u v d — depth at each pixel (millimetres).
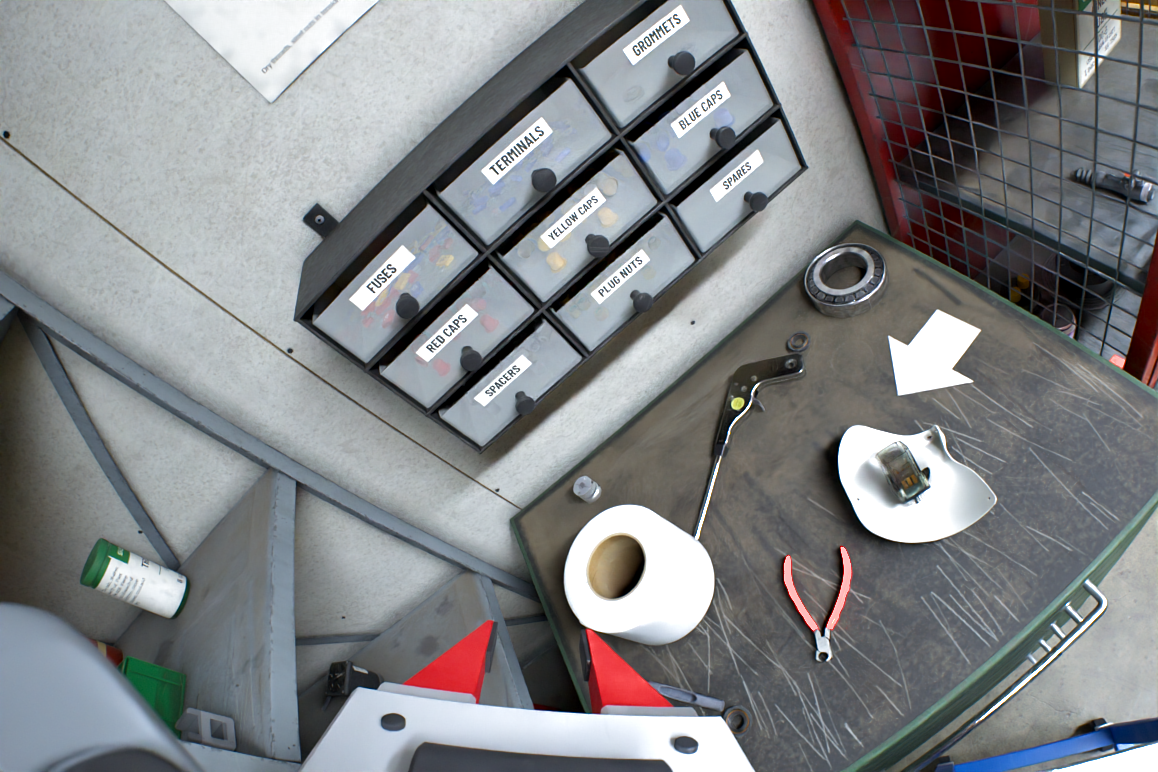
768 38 613
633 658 654
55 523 632
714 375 829
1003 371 554
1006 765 771
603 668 184
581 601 625
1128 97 550
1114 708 806
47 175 428
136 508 660
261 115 486
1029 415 511
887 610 509
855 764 444
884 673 476
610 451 872
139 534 695
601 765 95
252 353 621
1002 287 861
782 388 742
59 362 528
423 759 91
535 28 530
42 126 401
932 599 485
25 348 502
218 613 571
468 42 517
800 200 772
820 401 695
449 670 170
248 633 506
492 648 199
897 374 642
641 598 578
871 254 731
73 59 384
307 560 835
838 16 580
